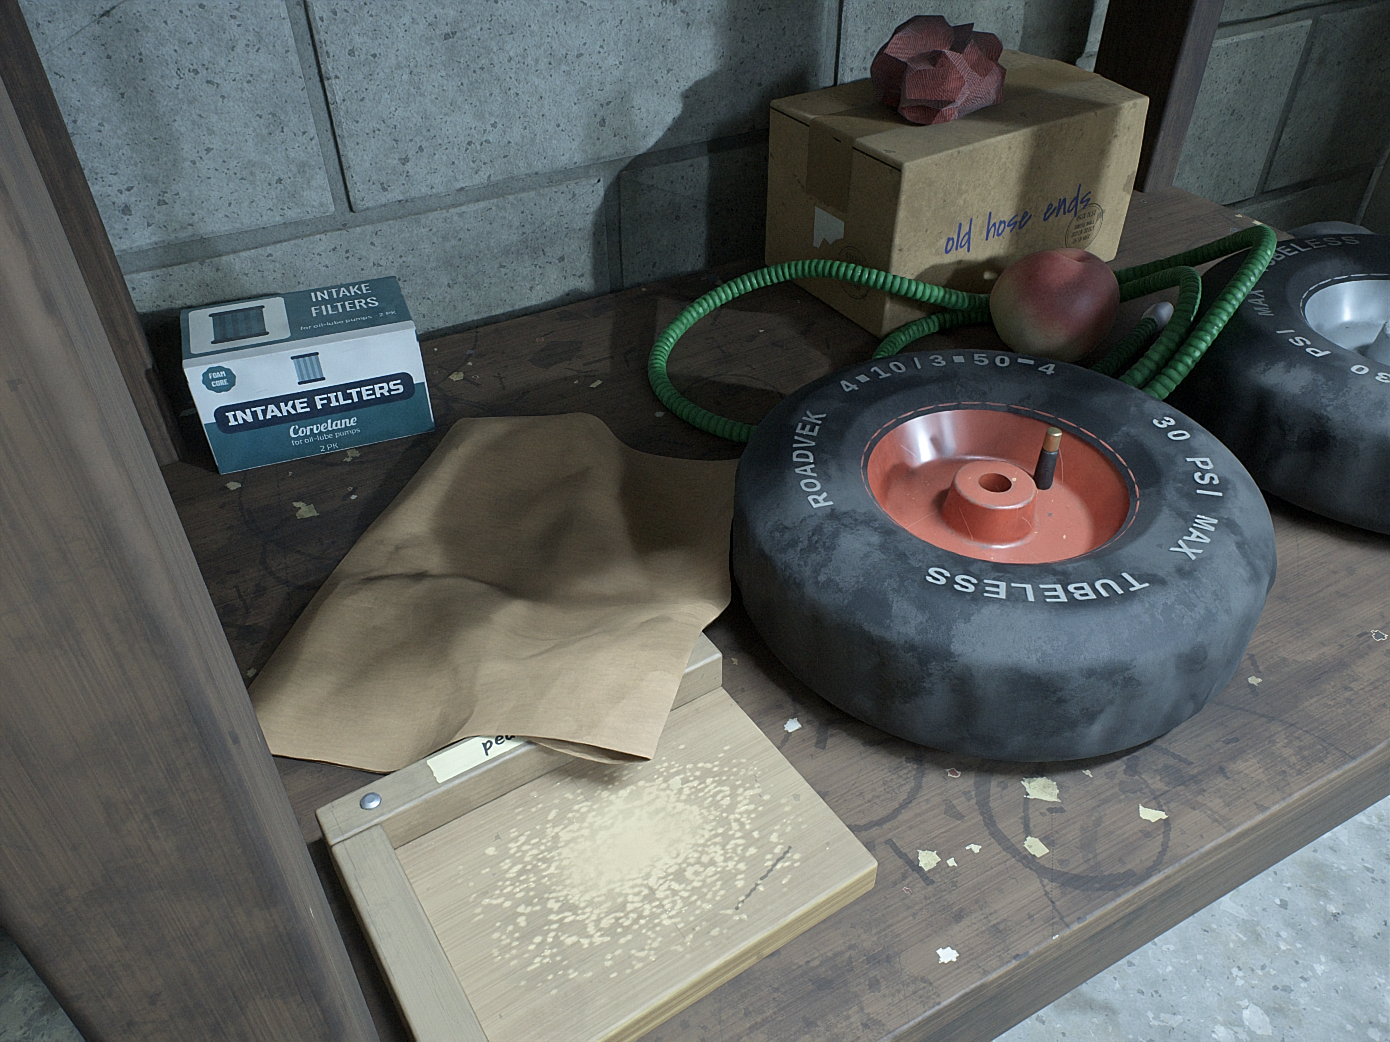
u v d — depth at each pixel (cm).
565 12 76.3
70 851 15.8
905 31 75.2
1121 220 85.8
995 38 75.6
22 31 52.5
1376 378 58.1
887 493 56.3
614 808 45.1
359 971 41.8
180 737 15.7
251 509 63.9
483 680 49.3
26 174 15.0
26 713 14.3
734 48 84.1
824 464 52.8
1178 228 92.7
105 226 69.7
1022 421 58.1
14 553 13.0
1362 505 59.1
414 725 50.3
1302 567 59.3
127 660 14.6
